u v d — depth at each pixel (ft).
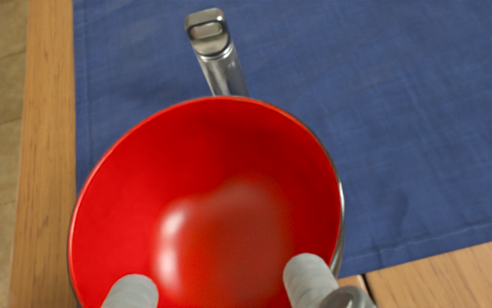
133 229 0.814
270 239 0.839
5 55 5.260
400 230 0.852
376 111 0.993
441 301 0.783
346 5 1.171
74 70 1.239
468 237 0.824
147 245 0.830
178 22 1.260
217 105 0.754
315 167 0.740
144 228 0.833
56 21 1.362
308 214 0.806
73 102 1.184
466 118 0.944
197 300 0.803
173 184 0.864
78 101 1.178
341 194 0.613
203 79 1.137
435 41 1.056
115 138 1.094
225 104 0.750
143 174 0.814
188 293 0.811
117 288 0.459
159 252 0.839
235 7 1.247
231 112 0.767
